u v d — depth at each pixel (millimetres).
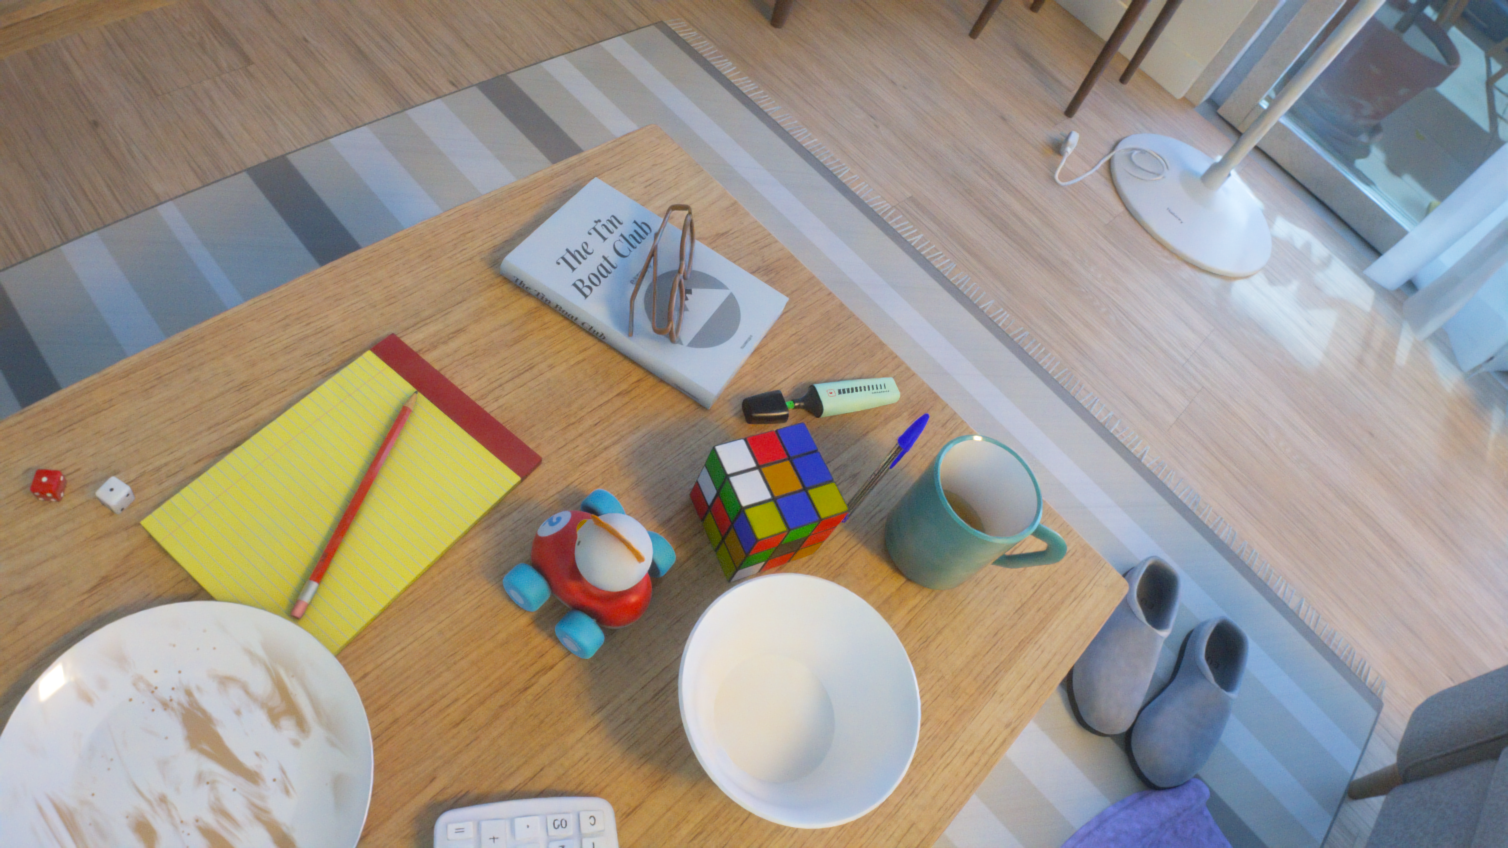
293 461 583
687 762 558
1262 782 1137
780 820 490
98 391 578
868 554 673
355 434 605
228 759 483
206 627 509
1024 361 1430
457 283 703
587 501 606
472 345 677
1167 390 1498
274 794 480
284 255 1167
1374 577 1403
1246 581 1314
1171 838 1057
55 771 451
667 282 735
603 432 668
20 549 512
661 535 636
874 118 1677
